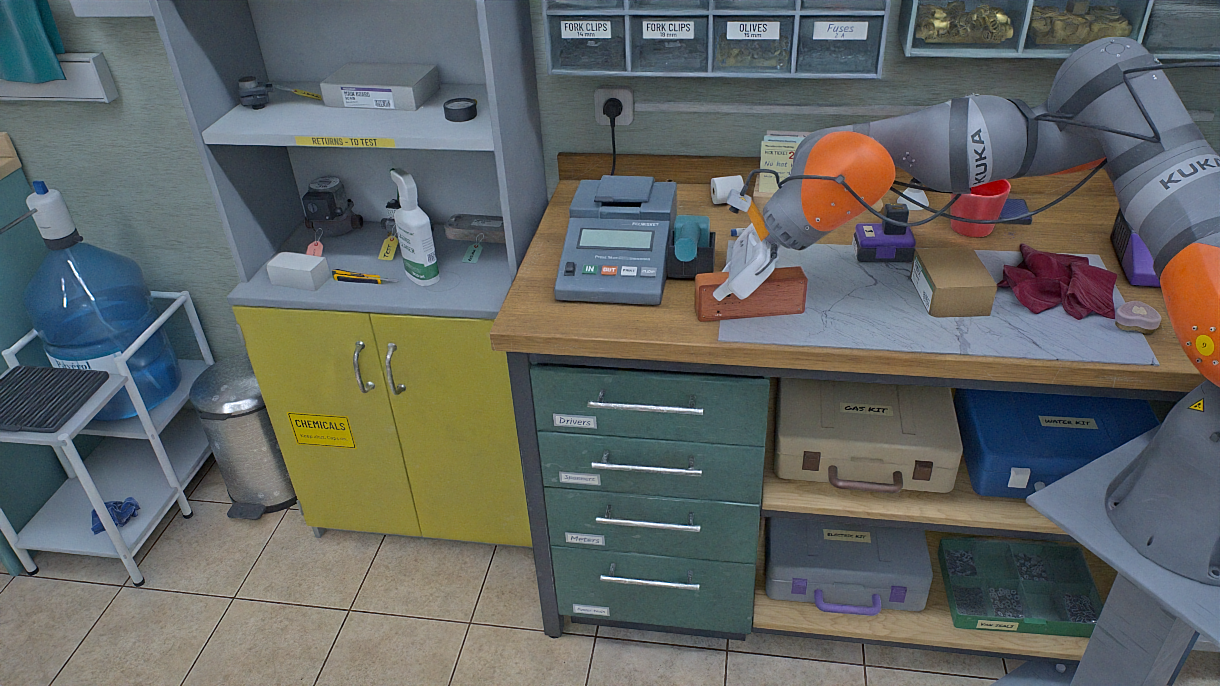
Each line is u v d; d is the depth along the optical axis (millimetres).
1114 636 1485
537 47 1873
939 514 1678
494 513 2162
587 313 1574
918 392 1798
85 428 2287
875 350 1452
